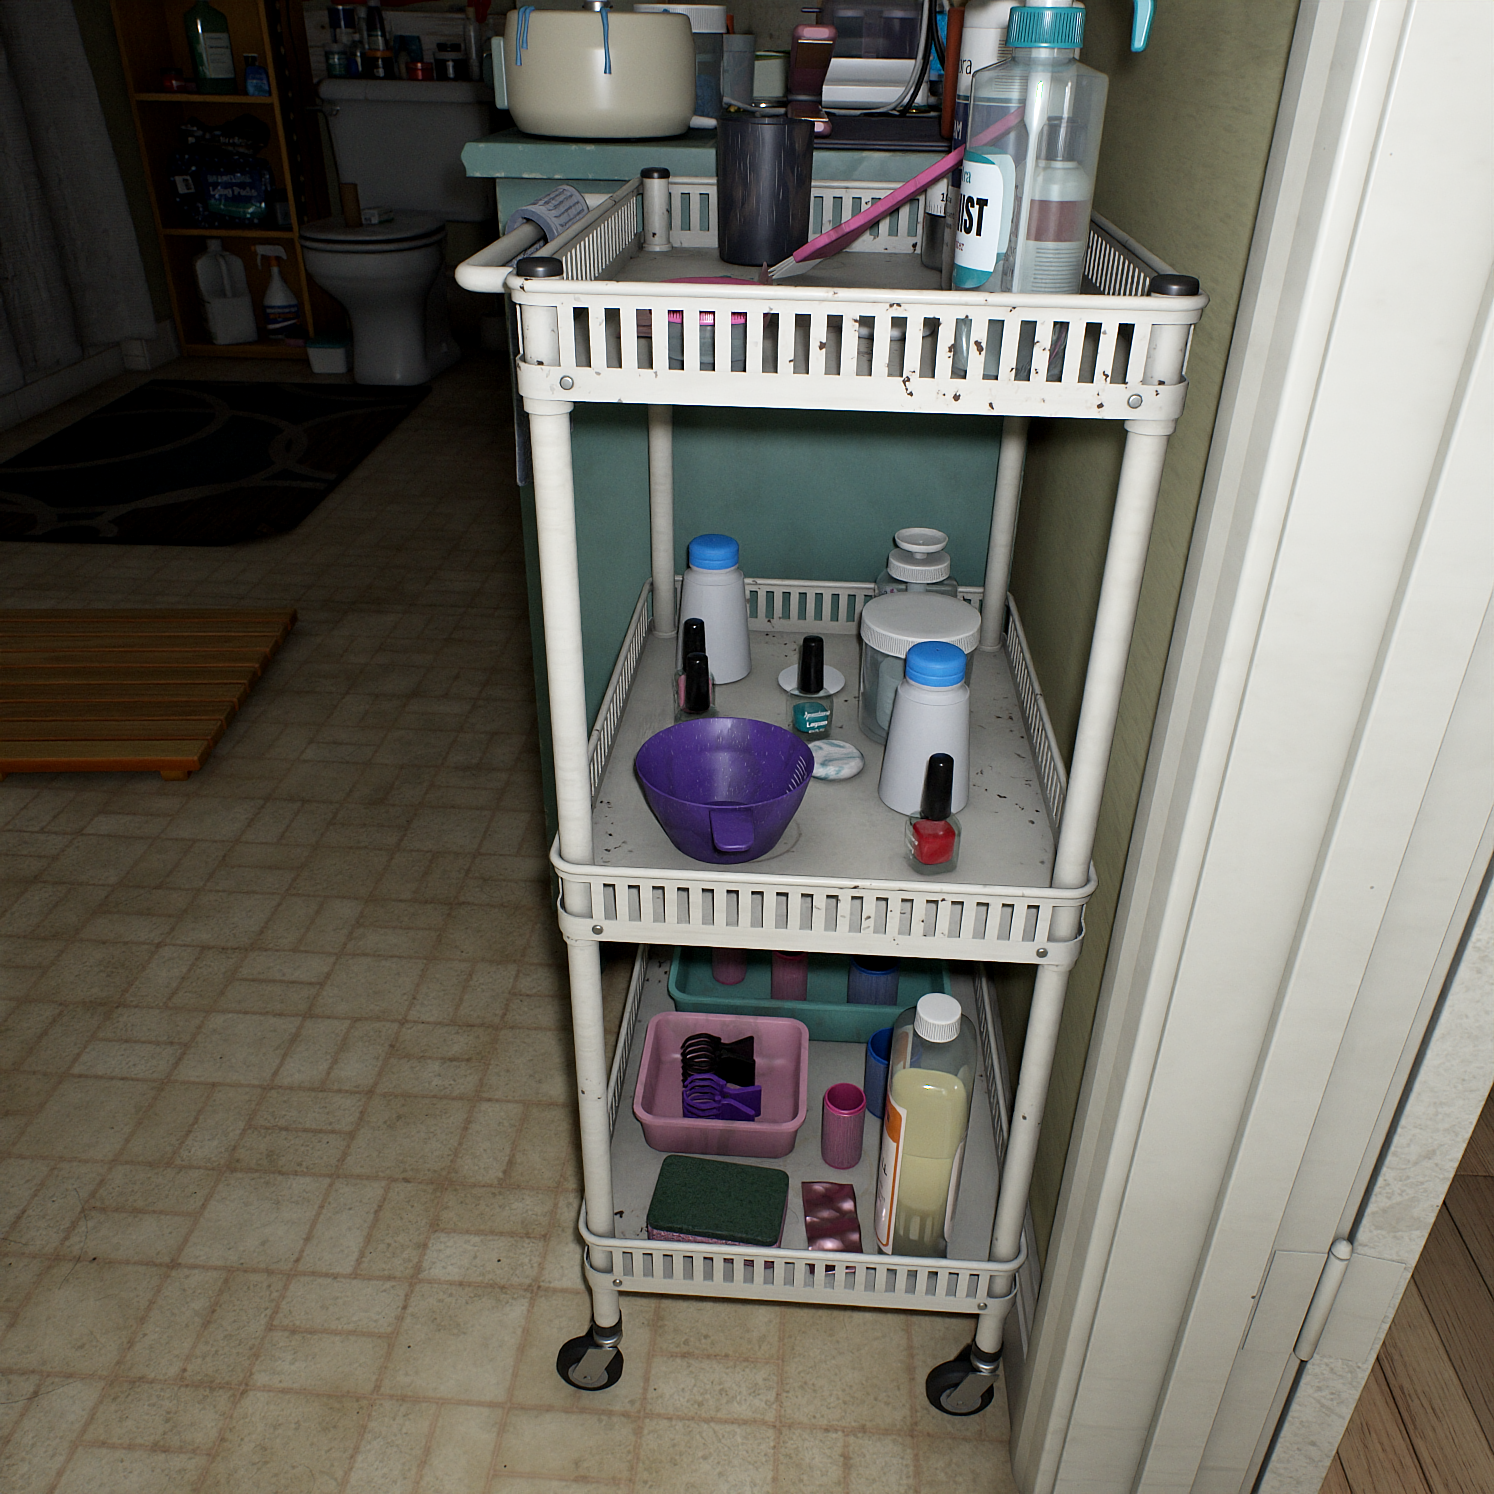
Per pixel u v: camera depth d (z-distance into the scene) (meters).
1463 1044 0.631
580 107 0.930
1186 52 0.682
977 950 0.715
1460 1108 0.650
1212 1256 0.705
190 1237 1.072
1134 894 0.647
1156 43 0.748
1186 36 0.684
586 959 0.743
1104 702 0.638
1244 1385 0.777
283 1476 0.899
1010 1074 1.090
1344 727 0.548
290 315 3.835
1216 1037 0.640
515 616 2.193
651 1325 1.007
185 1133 1.172
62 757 1.681
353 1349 0.985
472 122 3.477
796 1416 0.944
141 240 3.578
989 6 0.701
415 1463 0.908
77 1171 1.131
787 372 0.560
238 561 2.390
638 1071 1.063
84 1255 1.055
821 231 0.965
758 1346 0.993
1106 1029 0.693
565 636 0.638
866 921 0.710
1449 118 0.430
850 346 0.553
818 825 0.830
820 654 0.899
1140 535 0.593
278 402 3.327
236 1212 1.095
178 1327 0.999
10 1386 0.954
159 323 3.681
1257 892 0.594
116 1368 0.968
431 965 1.384
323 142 3.873
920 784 0.828
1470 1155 1.174
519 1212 1.100
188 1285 1.032
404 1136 1.173
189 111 3.706
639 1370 0.974
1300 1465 0.812
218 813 1.639
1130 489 0.584
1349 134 0.439
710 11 1.065
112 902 1.472
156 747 1.708
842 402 0.565
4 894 1.482
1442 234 0.448
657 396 0.569
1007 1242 0.843
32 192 3.102
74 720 1.776
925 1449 0.924
